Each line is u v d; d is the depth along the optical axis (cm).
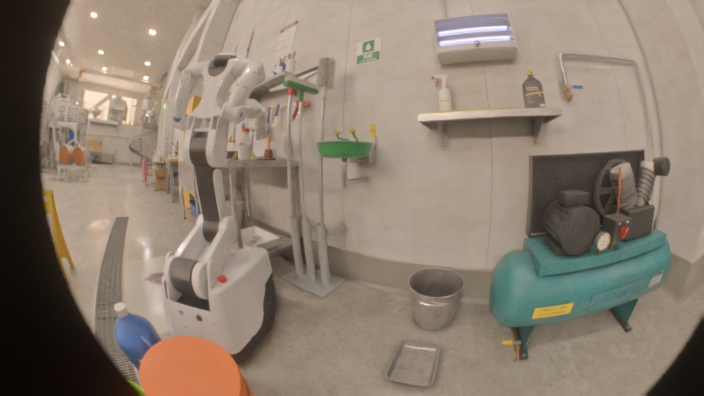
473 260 96.9
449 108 99.7
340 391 34.2
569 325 46.0
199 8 488.5
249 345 39.9
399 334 70.8
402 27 122.9
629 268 29.9
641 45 51.7
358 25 137.2
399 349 58.6
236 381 12.6
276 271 119.3
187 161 60.5
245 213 171.5
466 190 102.3
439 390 35.0
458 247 101.0
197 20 500.5
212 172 68.9
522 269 54.9
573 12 77.3
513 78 95.4
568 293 40.2
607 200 57.1
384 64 125.9
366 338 67.4
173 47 658.7
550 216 62.0
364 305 94.9
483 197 98.5
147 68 690.1
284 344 53.4
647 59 49.8
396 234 115.3
